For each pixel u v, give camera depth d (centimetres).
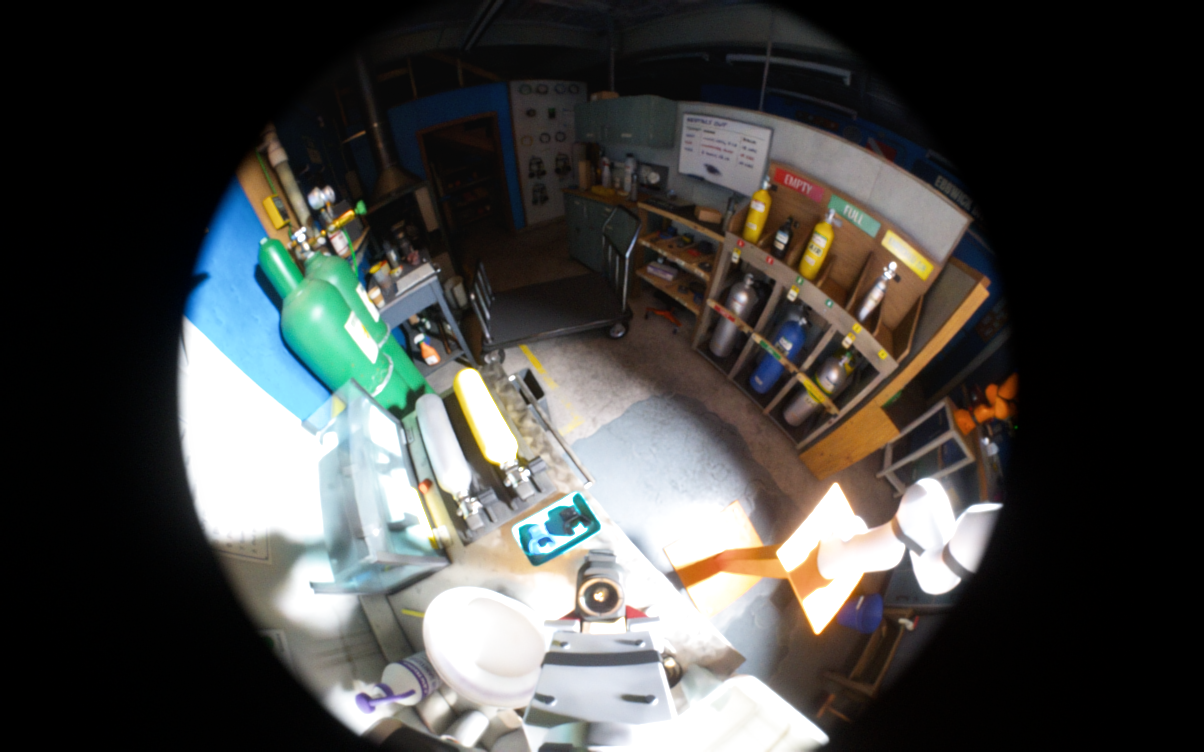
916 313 53.0
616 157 183.0
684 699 22.3
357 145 102.4
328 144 58.0
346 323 47.4
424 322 176.9
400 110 105.3
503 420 56.6
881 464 123.7
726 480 136.5
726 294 179.6
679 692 23.7
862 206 59.8
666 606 37.1
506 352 196.8
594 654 9.4
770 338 154.8
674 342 200.9
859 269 81.7
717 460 144.3
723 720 27.2
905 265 53.9
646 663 8.2
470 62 161.1
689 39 79.0
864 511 105.8
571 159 289.6
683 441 152.7
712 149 114.6
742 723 24.1
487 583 39.4
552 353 195.0
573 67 180.8
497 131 197.7
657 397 171.4
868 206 58.6
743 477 136.6
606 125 135.6
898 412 150.8
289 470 25.4
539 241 317.9
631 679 7.1
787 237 91.9
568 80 176.0
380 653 18.2
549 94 185.8
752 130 83.5
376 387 63.0
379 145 106.0
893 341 71.7
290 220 32.1
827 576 36.6
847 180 60.2
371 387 61.0
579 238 237.2
